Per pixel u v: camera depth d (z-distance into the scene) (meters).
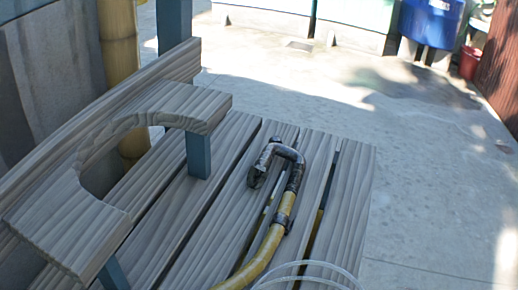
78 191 0.370
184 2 0.658
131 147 0.809
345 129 1.611
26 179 0.353
